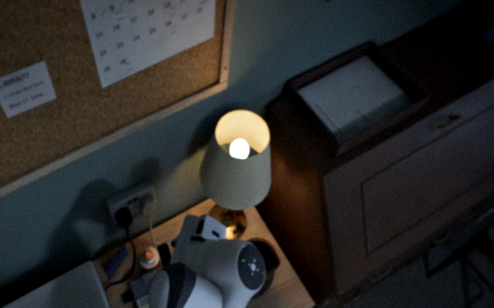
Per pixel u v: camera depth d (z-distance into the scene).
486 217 1.996
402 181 1.037
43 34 0.589
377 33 1.071
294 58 0.968
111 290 1.149
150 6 0.644
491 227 1.458
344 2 0.901
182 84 0.824
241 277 0.588
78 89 0.699
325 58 1.036
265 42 0.870
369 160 0.972
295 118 1.007
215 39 0.773
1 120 0.666
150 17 0.660
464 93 1.016
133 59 0.709
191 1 0.677
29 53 0.601
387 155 0.989
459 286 1.841
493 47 1.089
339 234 1.012
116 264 1.146
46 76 0.645
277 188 1.176
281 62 0.955
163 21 0.679
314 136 0.977
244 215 1.219
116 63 0.697
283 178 1.118
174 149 1.007
